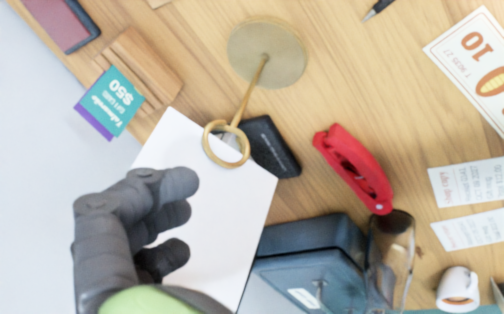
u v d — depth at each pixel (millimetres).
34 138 443
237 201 281
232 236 265
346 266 498
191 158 276
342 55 362
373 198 491
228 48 381
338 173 451
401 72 356
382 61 354
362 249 541
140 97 427
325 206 541
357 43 348
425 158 425
